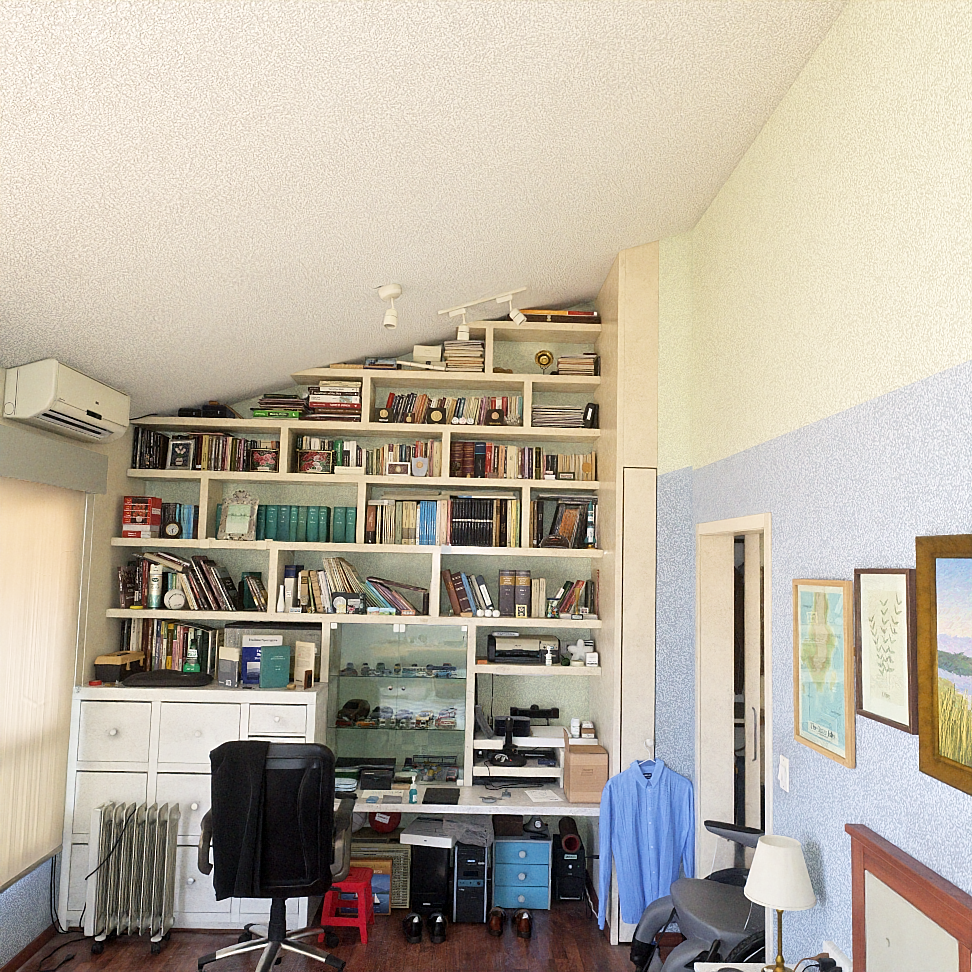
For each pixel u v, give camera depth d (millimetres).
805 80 3040
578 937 4299
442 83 2472
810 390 2921
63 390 3699
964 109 2040
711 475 4088
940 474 2102
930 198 2182
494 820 4770
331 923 4195
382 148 2736
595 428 5074
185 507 4931
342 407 5027
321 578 4839
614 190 3667
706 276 4268
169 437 5248
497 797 4462
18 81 1951
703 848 4108
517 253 4099
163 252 2996
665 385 4474
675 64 2758
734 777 4500
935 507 2119
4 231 2554
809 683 2831
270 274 3471
